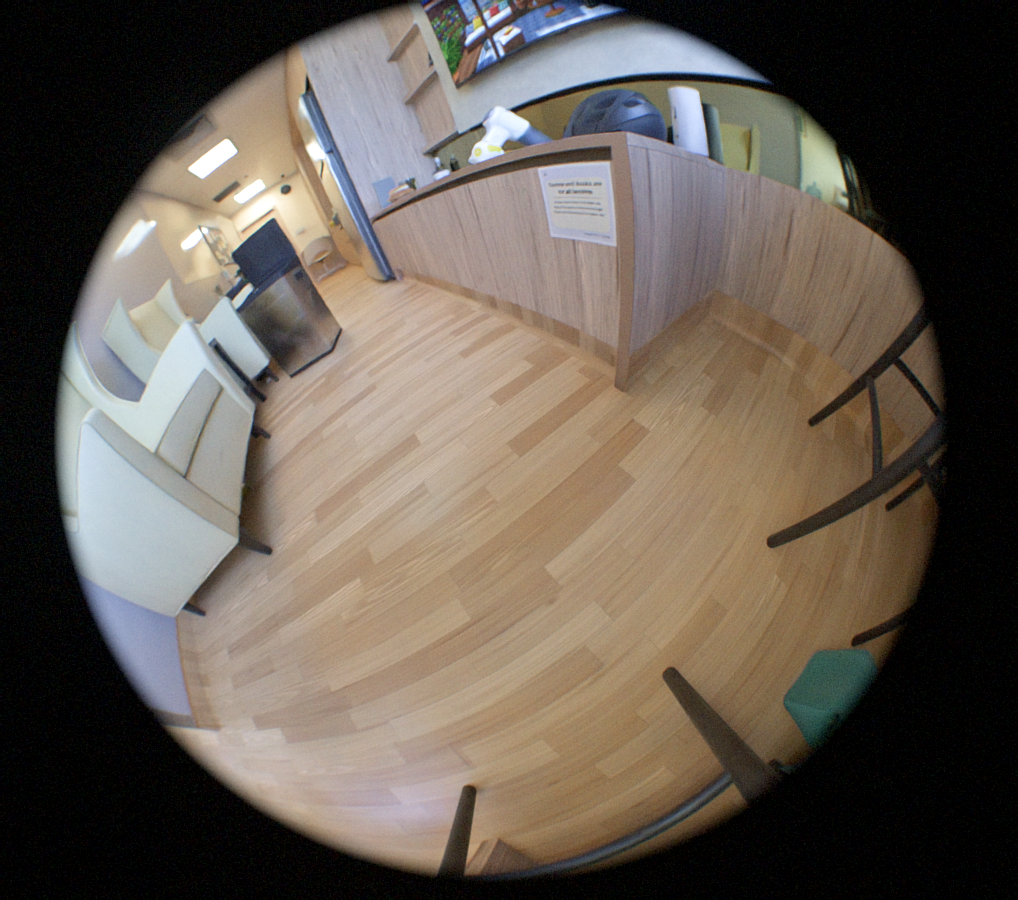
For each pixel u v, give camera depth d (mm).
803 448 363
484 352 800
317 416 851
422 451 624
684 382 562
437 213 678
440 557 462
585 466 505
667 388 564
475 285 843
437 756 221
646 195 257
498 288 743
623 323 453
